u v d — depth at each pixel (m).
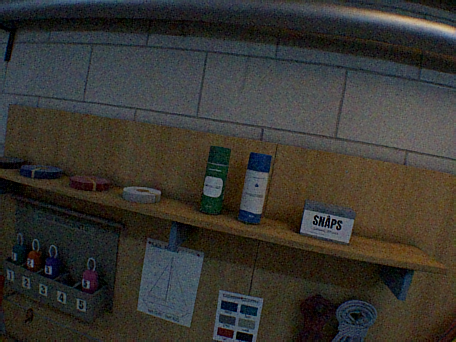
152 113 0.910
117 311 0.957
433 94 0.748
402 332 0.779
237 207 0.853
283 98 0.830
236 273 0.866
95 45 0.936
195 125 0.885
